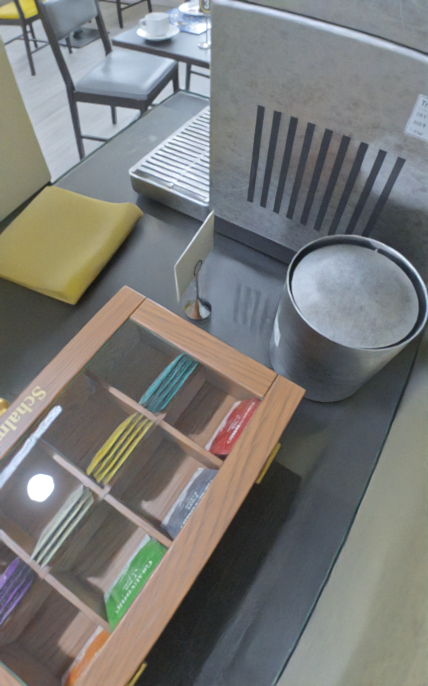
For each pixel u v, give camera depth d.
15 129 0.514
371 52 0.261
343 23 0.254
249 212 0.467
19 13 2.166
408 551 0.228
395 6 0.226
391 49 0.252
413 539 0.231
